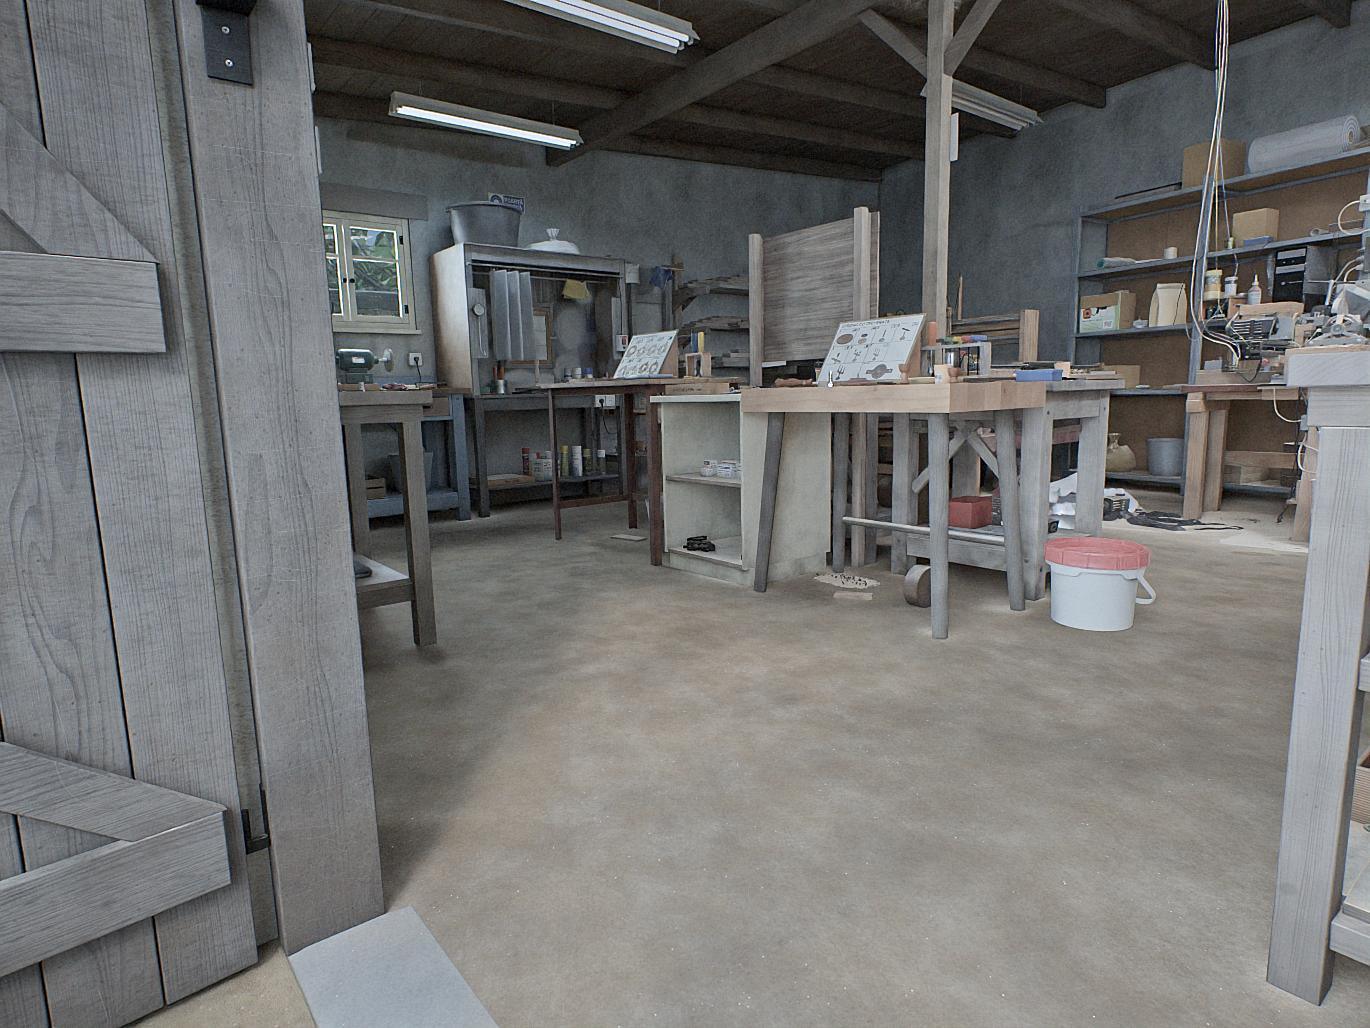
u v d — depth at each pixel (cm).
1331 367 94.8
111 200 95.5
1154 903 126.3
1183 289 579.1
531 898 131.5
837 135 686.8
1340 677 98.7
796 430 344.4
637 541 446.1
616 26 357.0
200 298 107.9
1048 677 224.5
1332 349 377.9
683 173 699.8
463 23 395.0
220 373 105.8
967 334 580.9
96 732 99.3
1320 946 103.6
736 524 402.0
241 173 104.6
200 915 109.7
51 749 96.3
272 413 109.9
